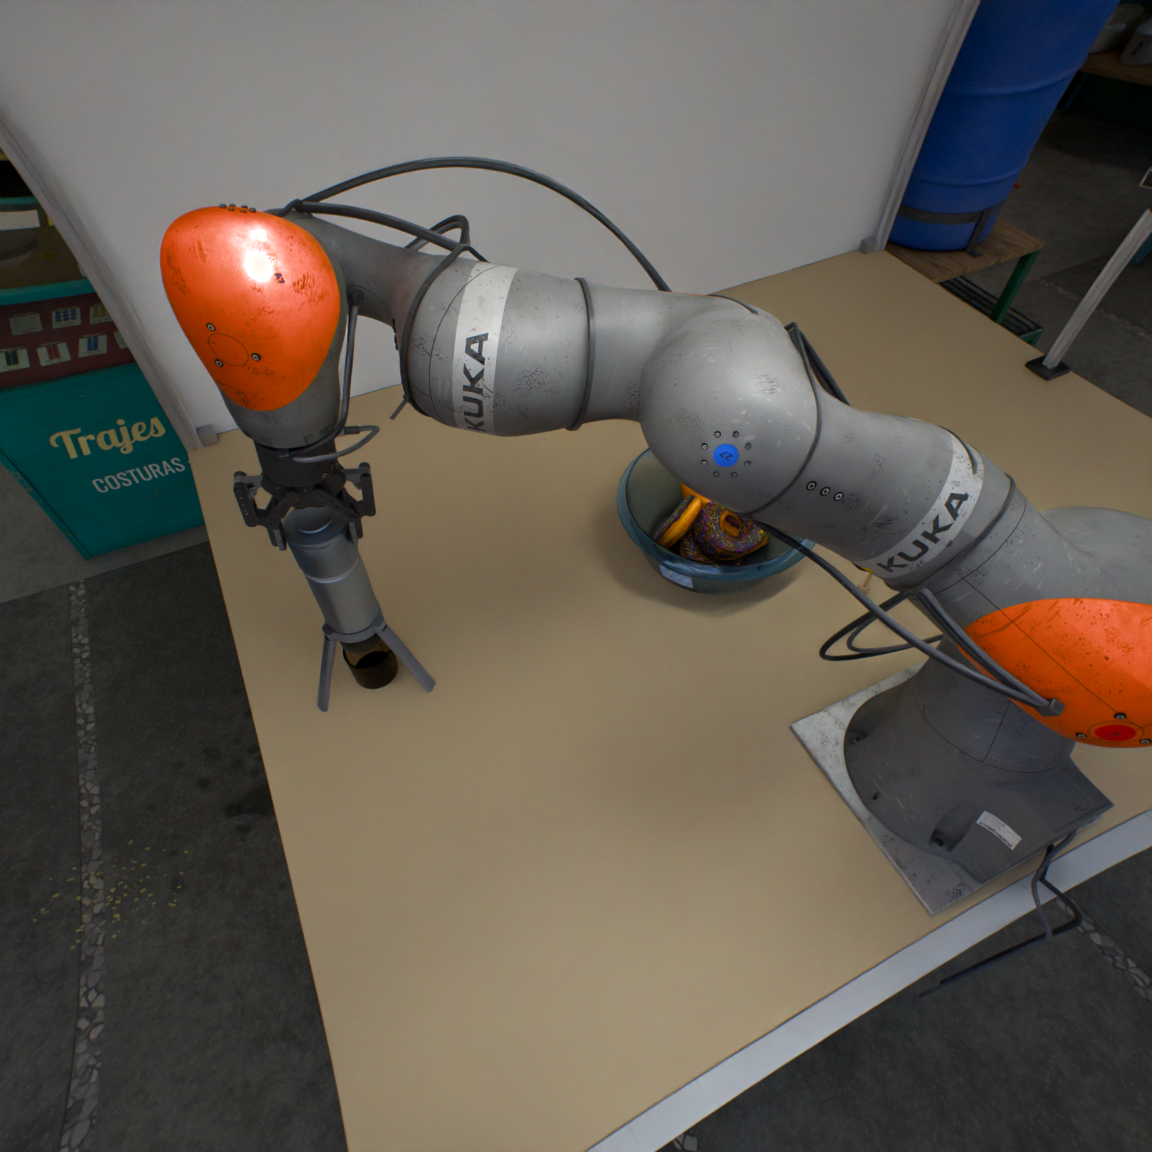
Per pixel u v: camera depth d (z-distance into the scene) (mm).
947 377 1535
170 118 1071
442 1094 781
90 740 2038
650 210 1512
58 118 1033
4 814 1914
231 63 1058
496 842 941
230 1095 1546
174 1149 1506
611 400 637
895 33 1492
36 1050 1615
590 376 591
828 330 1645
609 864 923
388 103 1169
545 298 573
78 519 2323
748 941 869
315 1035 1601
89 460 2201
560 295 582
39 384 2006
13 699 2117
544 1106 774
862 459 557
